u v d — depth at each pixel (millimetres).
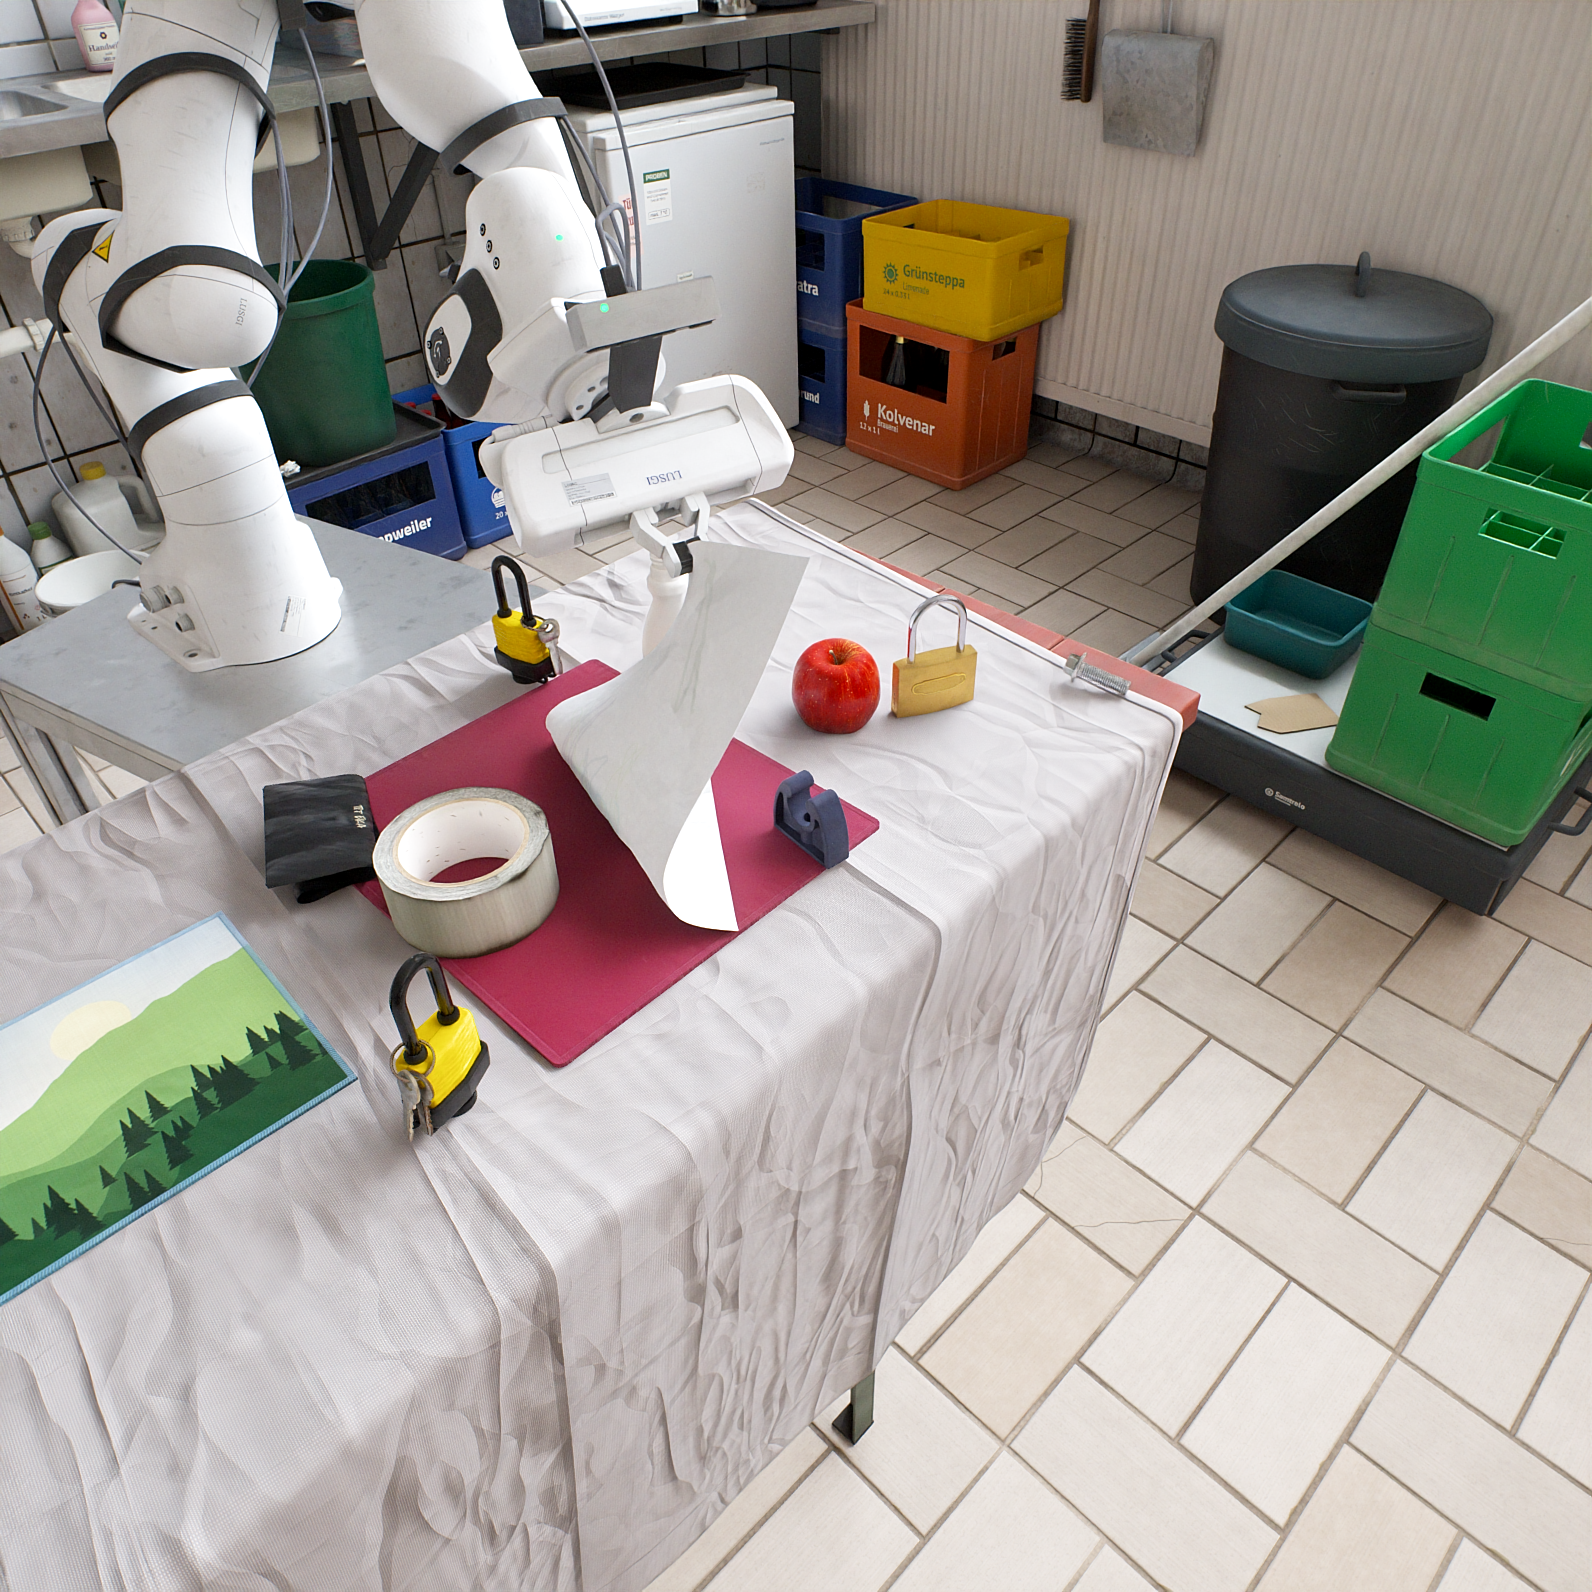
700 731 716
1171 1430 1210
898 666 860
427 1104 577
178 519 1057
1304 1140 1477
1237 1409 1225
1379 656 1671
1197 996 1664
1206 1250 1365
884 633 979
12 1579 448
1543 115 1992
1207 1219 1398
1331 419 2051
